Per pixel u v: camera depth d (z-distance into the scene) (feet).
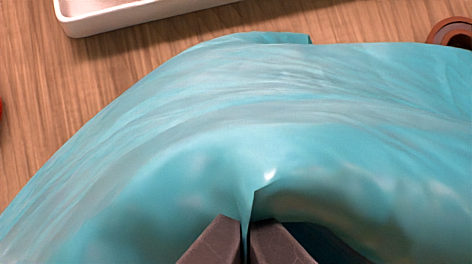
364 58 0.952
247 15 1.385
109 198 0.450
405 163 0.412
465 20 1.321
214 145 0.399
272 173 0.365
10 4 1.418
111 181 0.499
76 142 0.824
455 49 1.038
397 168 0.402
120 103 0.861
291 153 0.377
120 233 0.439
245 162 0.374
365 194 0.381
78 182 0.614
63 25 1.330
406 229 0.394
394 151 0.422
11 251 0.623
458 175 0.432
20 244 0.611
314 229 0.833
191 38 1.375
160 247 0.430
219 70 0.835
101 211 0.446
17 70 1.373
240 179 0.372
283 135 0.396
